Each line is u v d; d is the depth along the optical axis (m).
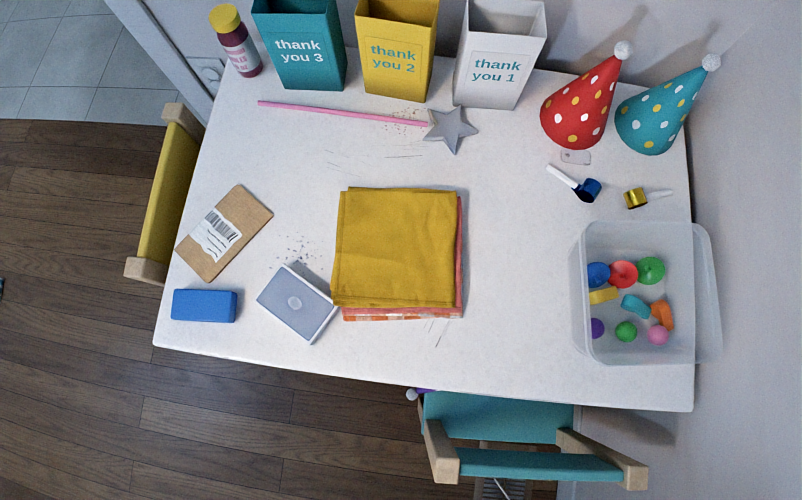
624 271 0.490
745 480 0.393
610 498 0.678
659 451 0.570
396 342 0.494
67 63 1.190
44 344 0.977
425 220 0.516
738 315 0.458
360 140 0.558
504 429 0.673
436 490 0.900
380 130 0.561
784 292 0.390
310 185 0.543
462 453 0.498
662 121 0.499
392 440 0.928
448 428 0.674
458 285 0.494
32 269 1.026
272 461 0.916
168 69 0.731
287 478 0.907
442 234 0.509
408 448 0.923
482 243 0.523
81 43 1.208
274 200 0.538
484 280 0.512
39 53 1.206
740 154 0.480
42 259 1.033
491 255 0.519
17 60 1.203
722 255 0.501
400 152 0.553
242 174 0.547
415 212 0.518
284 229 0.528
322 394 0.953
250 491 0.899
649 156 0.552
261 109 0.571
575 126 0.519
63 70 1.184
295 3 0.480
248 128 0.564
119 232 1.050
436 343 0.494
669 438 0.552
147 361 0.969
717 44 0.505
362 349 0.492
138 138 1.116
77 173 1.093
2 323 0.989
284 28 0.454
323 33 0.460
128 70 1.175
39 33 1.229
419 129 0.561
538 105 0.571
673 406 0.472
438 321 0.500
